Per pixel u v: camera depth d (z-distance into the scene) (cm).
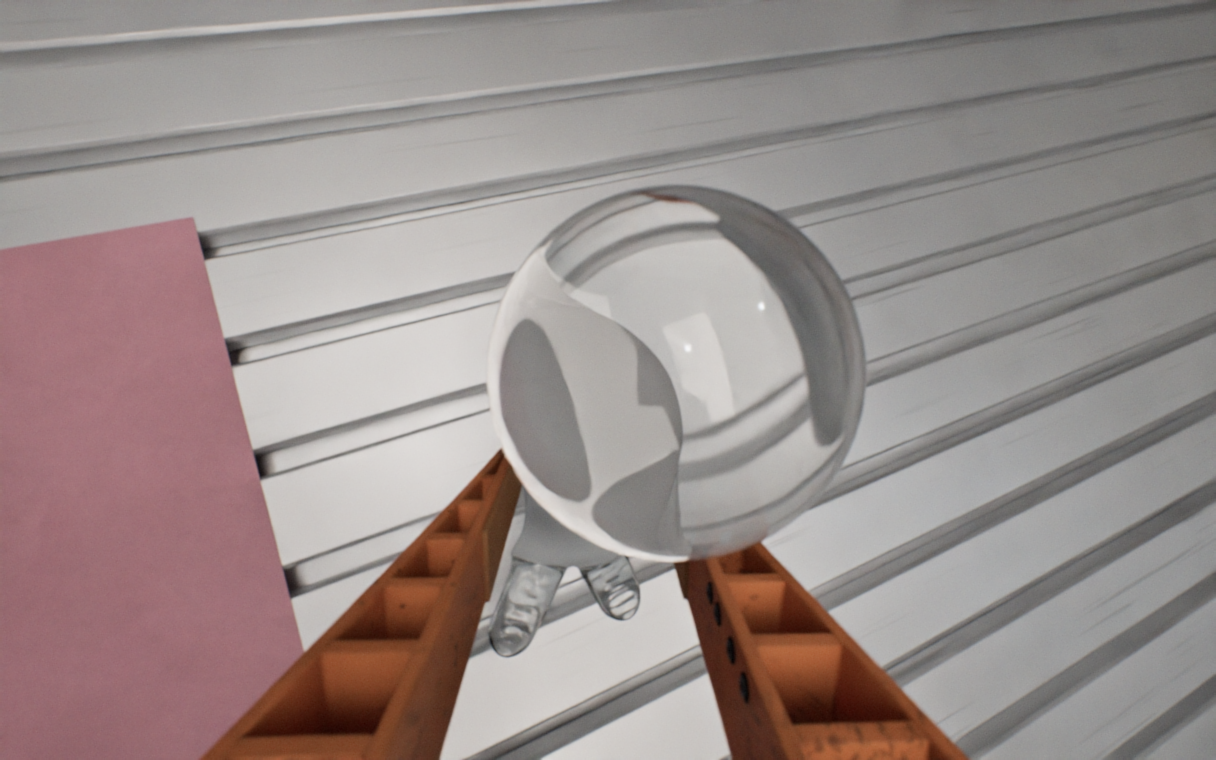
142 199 17.7
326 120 20.0
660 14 24.3
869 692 6.6
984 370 25.0
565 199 21.4
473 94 21.4
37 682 14.7
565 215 21.3
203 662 15.7
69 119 17.6
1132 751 23.5
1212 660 25.1
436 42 21.3
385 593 8.3
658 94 23.4
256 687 15.9
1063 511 24.6
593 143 22.2
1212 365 28.9
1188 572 25.7
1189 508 27.0
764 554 9.3
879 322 24.1
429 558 9.8
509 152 21.2
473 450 18.7
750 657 6.8
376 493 17.7
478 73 21.5
